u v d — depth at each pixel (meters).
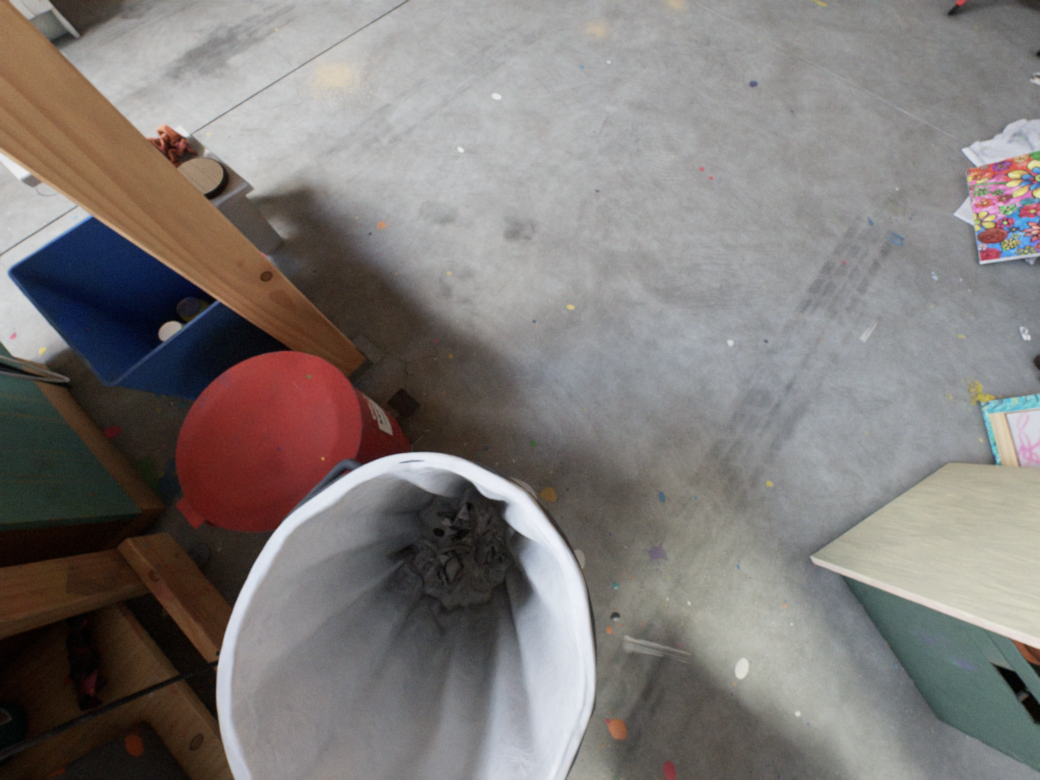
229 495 0.489
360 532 0.466
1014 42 1.538
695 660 0.778
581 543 0.844
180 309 0.856
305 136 1.208
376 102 1.270
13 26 0.242
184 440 0.516
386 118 1.248
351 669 0.410
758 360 1.010
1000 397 1.002
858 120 1.338
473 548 0.807
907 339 1.050
